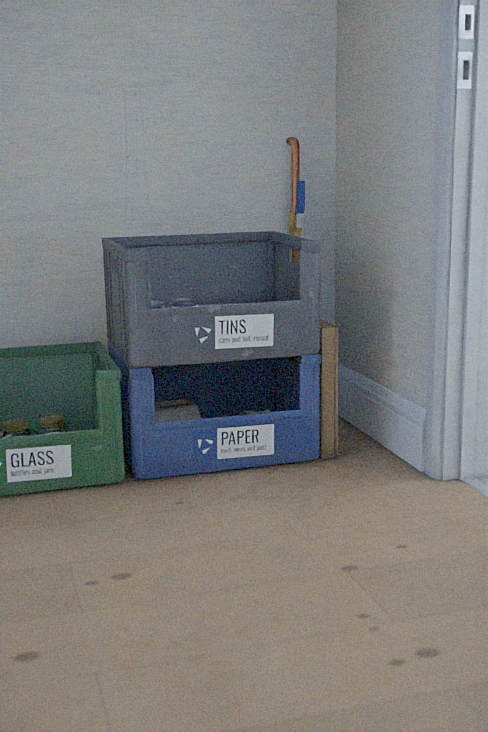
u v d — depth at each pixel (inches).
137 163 93.07
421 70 78.89
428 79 77.82
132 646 54.25
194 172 94.96
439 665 51.71
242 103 94.85
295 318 82.87
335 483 80.80
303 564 64.80
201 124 94.10
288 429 85.01
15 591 61.46
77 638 55.27
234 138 95.40
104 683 50.47
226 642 54.52
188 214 95.73
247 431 83.85
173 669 51.73
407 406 85.87
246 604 59.12
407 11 80.52
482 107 73.88
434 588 60.90
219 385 96.40
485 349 79.40
